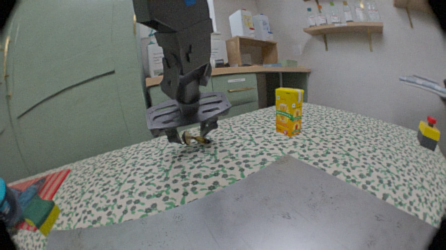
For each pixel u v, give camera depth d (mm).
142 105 416
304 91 1060
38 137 192
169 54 124
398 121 393
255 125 383
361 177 124
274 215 110
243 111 708
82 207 116
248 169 207
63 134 272
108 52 308
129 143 424
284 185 145
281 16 996
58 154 262
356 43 542
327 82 878
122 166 239
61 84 232
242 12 873
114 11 264
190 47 123
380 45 378
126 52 341
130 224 103
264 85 1441
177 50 117
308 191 127
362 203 80
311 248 66
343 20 543
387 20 230
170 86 161
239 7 1089
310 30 716
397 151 123
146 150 306
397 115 396
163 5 73
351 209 82
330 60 788
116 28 293
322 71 886
